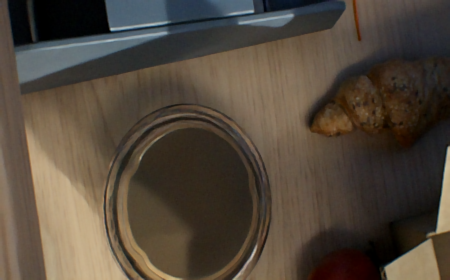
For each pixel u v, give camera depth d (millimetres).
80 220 782
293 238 781
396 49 786
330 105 763
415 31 787
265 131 784
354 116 750
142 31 622
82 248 781
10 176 145
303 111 784
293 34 762
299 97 785
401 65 749
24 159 157
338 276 720
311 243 781
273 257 780
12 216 144
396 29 787
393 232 763
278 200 782
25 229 149
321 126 758
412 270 590
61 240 781
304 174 783
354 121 753
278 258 780
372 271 734
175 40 663
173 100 785
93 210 782
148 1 623
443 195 599
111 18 611
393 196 782
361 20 787
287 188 782
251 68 786
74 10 769
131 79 785
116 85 785
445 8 787
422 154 783
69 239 781
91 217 782
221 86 785
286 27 716
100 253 781
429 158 783
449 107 750
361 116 747
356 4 787
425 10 787
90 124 784
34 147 784
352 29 787
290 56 786
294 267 780
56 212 782
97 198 782
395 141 784
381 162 783
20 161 153
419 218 738
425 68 748
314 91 785
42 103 785
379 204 782
